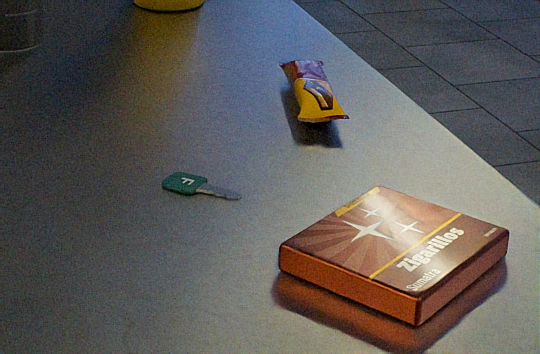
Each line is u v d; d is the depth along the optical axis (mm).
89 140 755
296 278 597
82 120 786
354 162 734
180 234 638
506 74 3712
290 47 943
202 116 799
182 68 889
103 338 540
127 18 1004
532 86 3615
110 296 575
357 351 536
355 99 837
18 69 877
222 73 881
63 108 806
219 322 556
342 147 756
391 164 733
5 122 779
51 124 778
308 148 753
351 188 698
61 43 936
